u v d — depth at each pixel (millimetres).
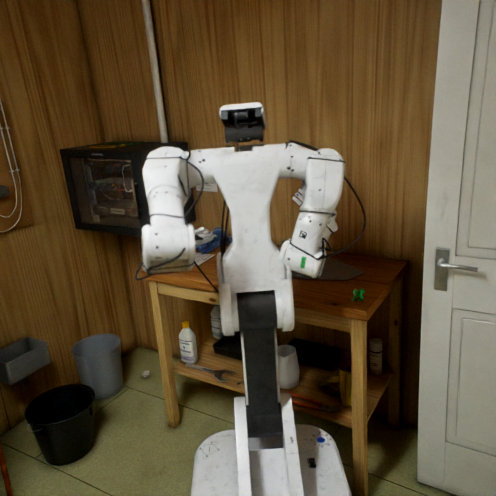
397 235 2136
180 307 2990
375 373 2263
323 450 1748
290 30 2108
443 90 1571
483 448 1894
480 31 1486
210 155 1376
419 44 1873
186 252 1186
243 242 1417
